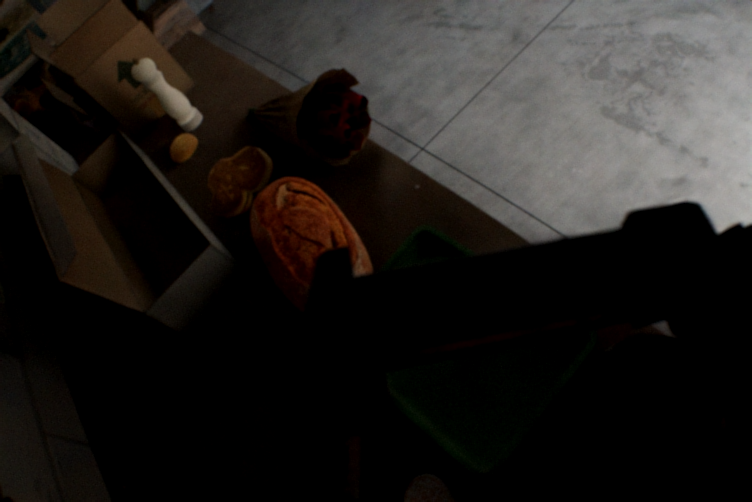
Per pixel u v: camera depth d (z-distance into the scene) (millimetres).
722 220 1504
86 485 771
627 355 573
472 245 772
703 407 413
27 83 2046
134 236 1096
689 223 308
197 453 773
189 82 1304
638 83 1876
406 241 765
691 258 297
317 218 782
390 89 2382
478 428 634
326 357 294
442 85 2266
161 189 1141
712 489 502
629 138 1777
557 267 306
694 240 301
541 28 2217
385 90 2392
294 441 475
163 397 853
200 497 733
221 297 913
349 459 664
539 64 2114
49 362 972
